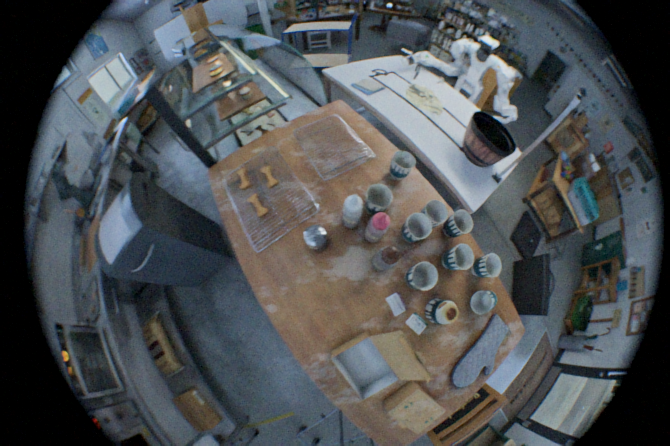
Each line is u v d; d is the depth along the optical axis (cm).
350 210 47.9
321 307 51.9
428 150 87.3
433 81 115.1
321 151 67.4
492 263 50.0
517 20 217.6
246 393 103.2
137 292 104.4
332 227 60.2
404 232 53.5
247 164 68.7
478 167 85.3
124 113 134.2
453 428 45.4
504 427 69.8
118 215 46.1
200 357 110.5
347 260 56.8
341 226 60.4
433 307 47.4
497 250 148.0
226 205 62.6
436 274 46.1
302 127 72.0
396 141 187.6
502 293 52.0
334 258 56.9
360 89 102.6
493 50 66.1
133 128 119.3
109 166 77.1
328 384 43.5
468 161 86.3
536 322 118.4
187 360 90.3
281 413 98.5
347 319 50.8
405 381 43.5
